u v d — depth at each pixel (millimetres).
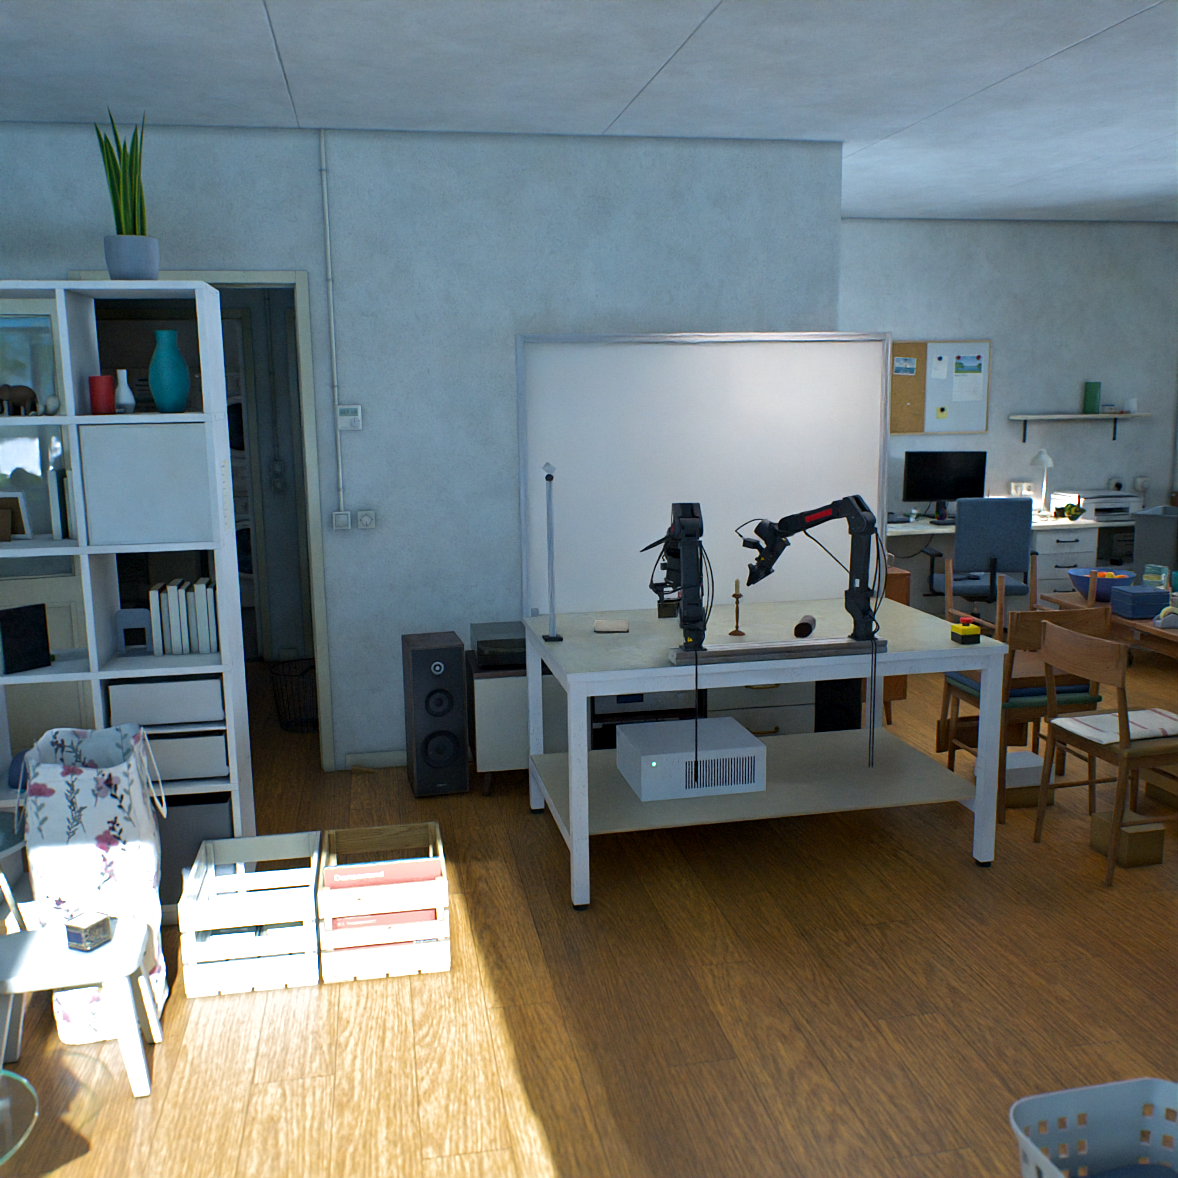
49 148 4331
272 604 6889
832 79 3869
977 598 6535
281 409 6711
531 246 4711
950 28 3329
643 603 4396
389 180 4569
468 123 4429
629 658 3607
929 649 3666
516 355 4119
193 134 4413
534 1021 2951
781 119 4443
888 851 3986
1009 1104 2583
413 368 4707
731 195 4823
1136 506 7361
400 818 4362
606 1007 3012
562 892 3702
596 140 4687
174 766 3470
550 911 3569
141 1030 2921
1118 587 4226
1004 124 4590
